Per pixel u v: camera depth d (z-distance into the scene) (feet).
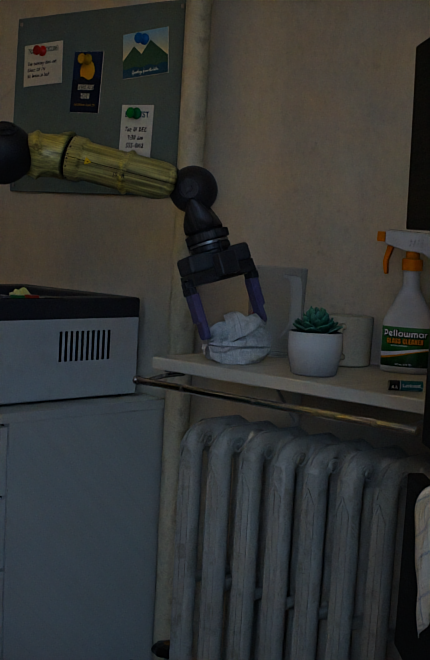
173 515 7.557
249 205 7.431
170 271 7.894
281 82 7.238
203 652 6.537
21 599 7.114
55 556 7.276
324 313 6.142
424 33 6.555
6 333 7.075
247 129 7.426
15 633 7.102
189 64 7.342
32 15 8.785
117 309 7.687
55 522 7.252
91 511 7.454
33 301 7.200
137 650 7.856
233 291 7.534
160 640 7.155
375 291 6.822
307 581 6.046
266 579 6.226
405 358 6.406
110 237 8.268
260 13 7.333
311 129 7.096
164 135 7.848
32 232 8.825
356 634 6.116
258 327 6.506
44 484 7.164
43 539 7.196
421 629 3.714
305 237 7.147
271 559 6.200
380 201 6.784
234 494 6.666
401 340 6.408
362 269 6.878
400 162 6.687
